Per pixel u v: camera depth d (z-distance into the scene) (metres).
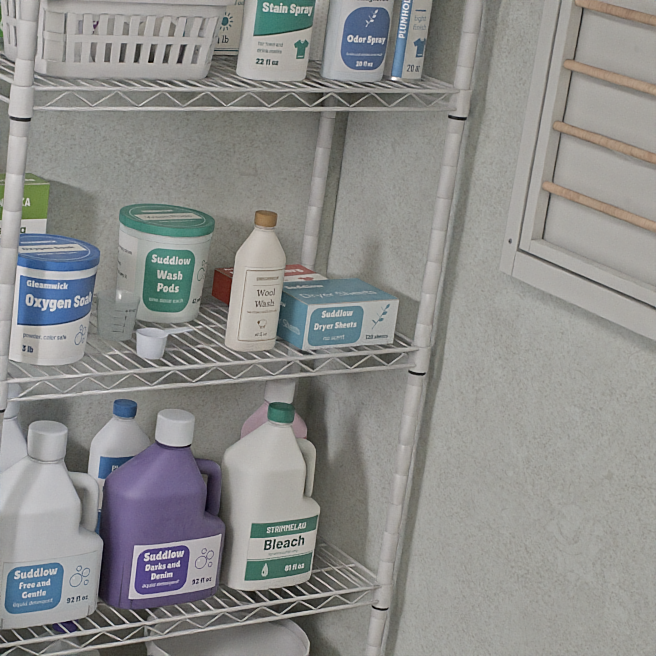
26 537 2.759
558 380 2.815
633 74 2.638
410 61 2.859
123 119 2.995
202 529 2.920
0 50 2.850
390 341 2.982
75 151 2.969
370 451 3.222
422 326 2.973
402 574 3.168
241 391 3.286
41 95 2.908
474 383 2.979
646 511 2.679
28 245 2.703
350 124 3.212
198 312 3.024
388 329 2.972
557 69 2.726
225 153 3.113
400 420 3.146
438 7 2.996
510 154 2.874
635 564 2.705
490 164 2.914
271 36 2.711
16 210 2.536
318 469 3.356
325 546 3.353
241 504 2.976
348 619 3.308
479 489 2.985
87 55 2.565
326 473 3.336
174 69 2.643
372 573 3.142
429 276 2.949
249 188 3.159
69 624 3.087
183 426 2.872
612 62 2.671
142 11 2.578
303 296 2.915
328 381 3.313
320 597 3.376
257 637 3.322
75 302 2.674
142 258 2.913
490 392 2.948
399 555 3.172
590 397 2.760
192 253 2.917
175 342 3.183
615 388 2.716
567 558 2.824
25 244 2.706
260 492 2.966
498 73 2.886
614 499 2.732
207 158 3.098
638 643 2.710
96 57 2.573
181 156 3.072
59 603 2.825
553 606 2.857
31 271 2.641
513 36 2.852
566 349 2.797
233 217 3.162
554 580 2.851
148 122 3.020
